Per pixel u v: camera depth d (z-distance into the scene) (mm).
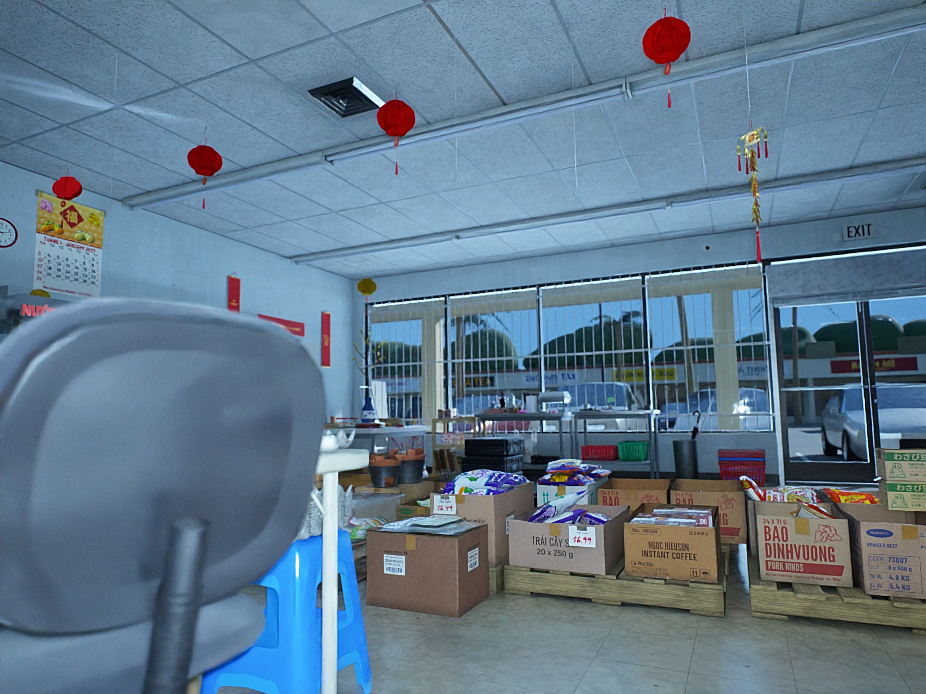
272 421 827
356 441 9333
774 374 6810
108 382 656
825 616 2341
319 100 4084
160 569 747
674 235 7454
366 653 1830
